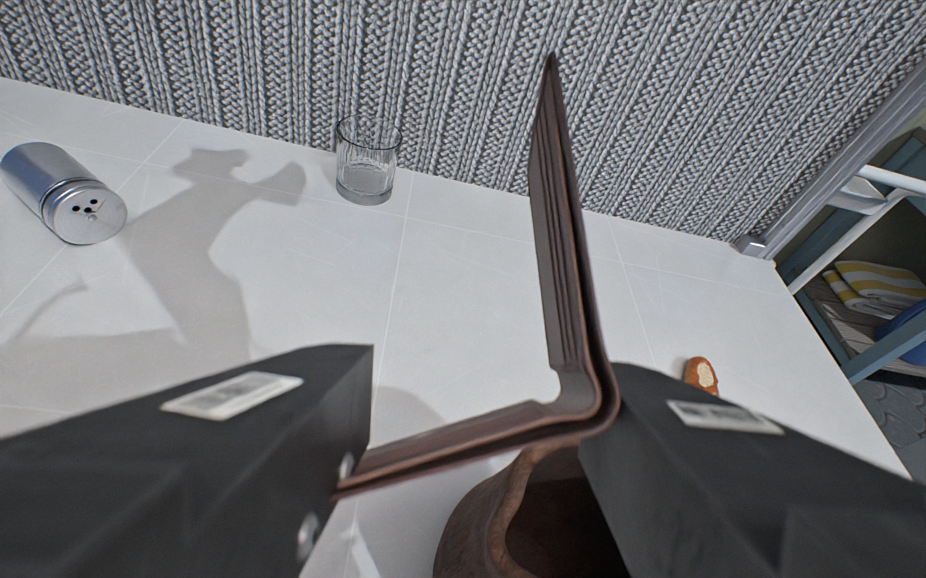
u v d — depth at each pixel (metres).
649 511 0.068
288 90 0.627
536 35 0.577
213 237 0.522
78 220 0.448
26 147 0.456
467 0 0.549
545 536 0.369
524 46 0.586
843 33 0.575
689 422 0.074
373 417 0.426
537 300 0.592
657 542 0.065
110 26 0.570
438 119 0.657
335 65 0.603
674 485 0.061
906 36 0.577
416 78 0.615
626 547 0.077
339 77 0.614
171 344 0.423
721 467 0.060
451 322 0.529
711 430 0.072
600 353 0.086
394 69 0.607
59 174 0.443
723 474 0.058
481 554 0.234
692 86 0.623
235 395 0.073
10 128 0.555
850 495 0.055
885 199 0.993
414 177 0.706
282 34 0.576
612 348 0.568
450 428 0.125
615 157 0.701
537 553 0.373
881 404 1.823
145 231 0.503
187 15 0.561
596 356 0.090
